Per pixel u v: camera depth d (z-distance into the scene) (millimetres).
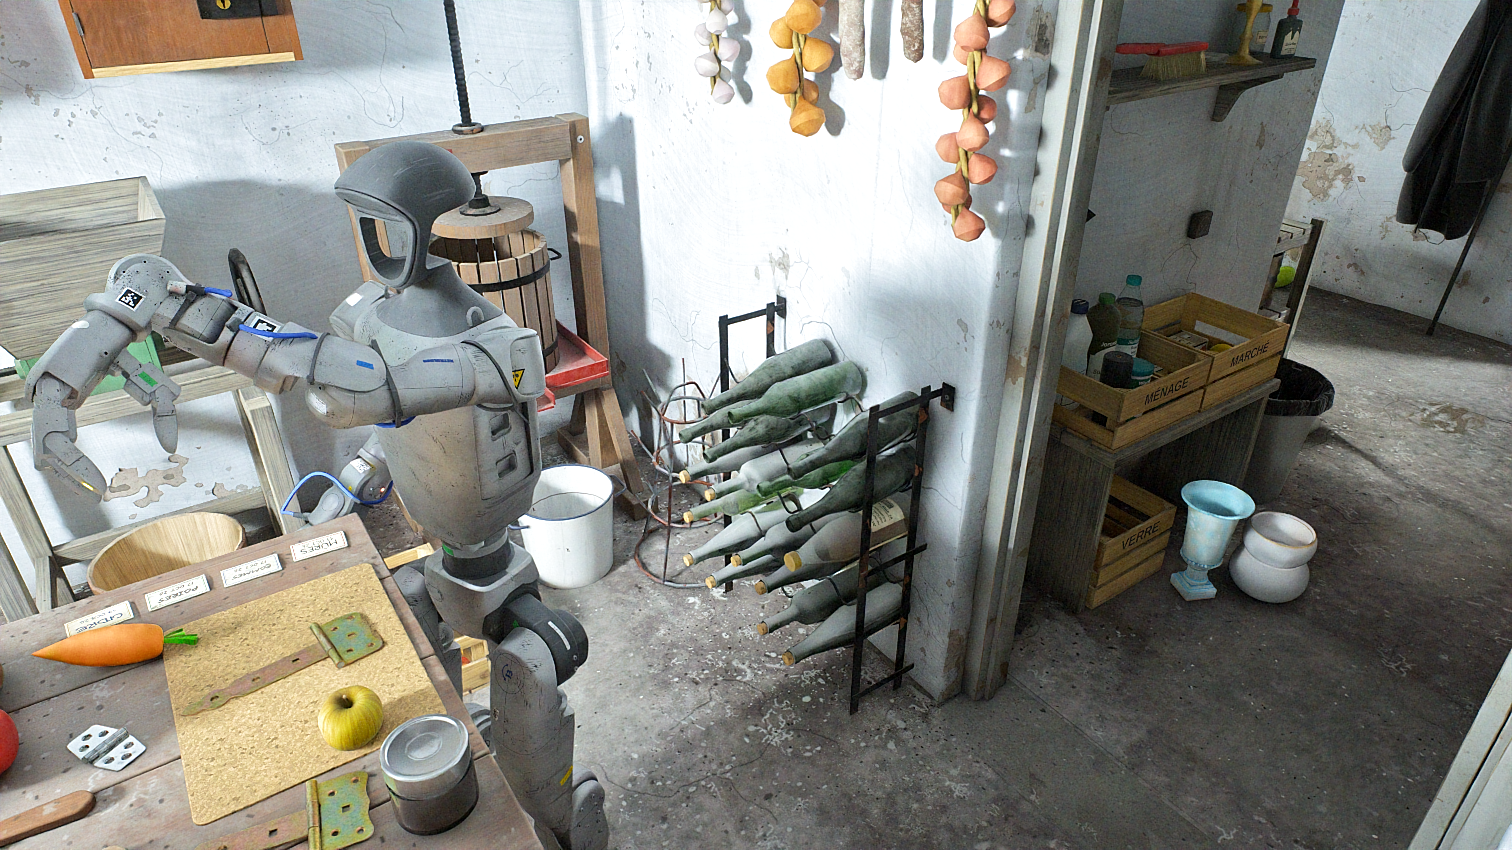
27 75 1965
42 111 2002
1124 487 2478
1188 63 1929
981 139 1400
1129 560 2335
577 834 1401
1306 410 2515
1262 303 3098
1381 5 3676
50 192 1961
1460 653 2191
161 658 1004
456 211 2303
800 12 1628
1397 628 2265
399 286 1042
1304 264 3051
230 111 2194
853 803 1840
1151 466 2771
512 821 822
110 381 1924
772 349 2130
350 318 1146
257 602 1073
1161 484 2760
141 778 864
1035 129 1493
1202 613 2317
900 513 1880
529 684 1208
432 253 2365
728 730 2001
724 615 2319
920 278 1731
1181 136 2244
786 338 2160
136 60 1884
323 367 865
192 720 921
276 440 2017
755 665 2168
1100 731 1995
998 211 1533
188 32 1913
